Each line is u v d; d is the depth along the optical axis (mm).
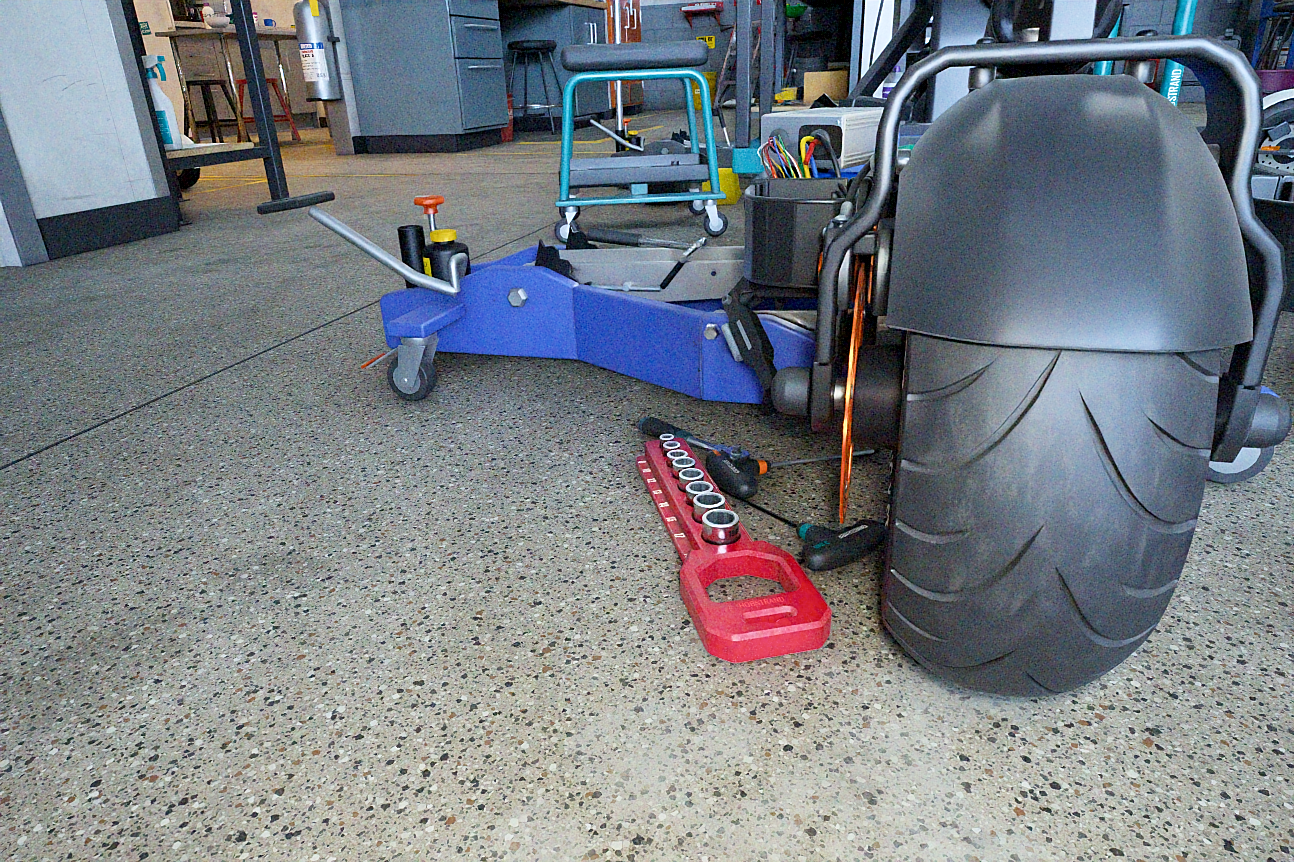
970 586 369
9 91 1935
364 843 435
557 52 6141
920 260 367
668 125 6430
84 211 2132
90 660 586
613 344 988
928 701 516
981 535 355
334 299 1559
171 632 613
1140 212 326
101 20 2139
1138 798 442
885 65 1364
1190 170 338
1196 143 355
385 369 1162
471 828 441
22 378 1188
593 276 1033
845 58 6954
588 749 490
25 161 1983
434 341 1008
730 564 641
